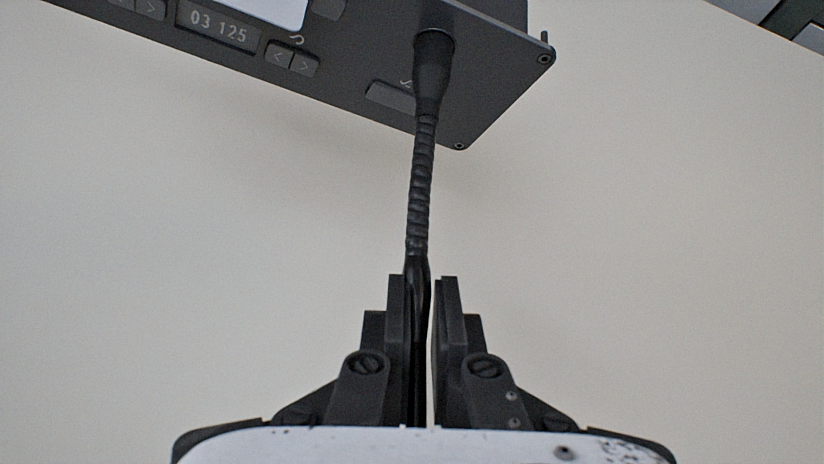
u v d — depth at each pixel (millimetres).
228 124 484
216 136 480
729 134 492
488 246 457
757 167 483
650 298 448
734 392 428
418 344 171
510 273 451
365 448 106
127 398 417
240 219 459
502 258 455
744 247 462
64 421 411
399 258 453
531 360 432
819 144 491
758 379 431
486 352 157
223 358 427
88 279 442
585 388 426
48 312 434
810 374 433
